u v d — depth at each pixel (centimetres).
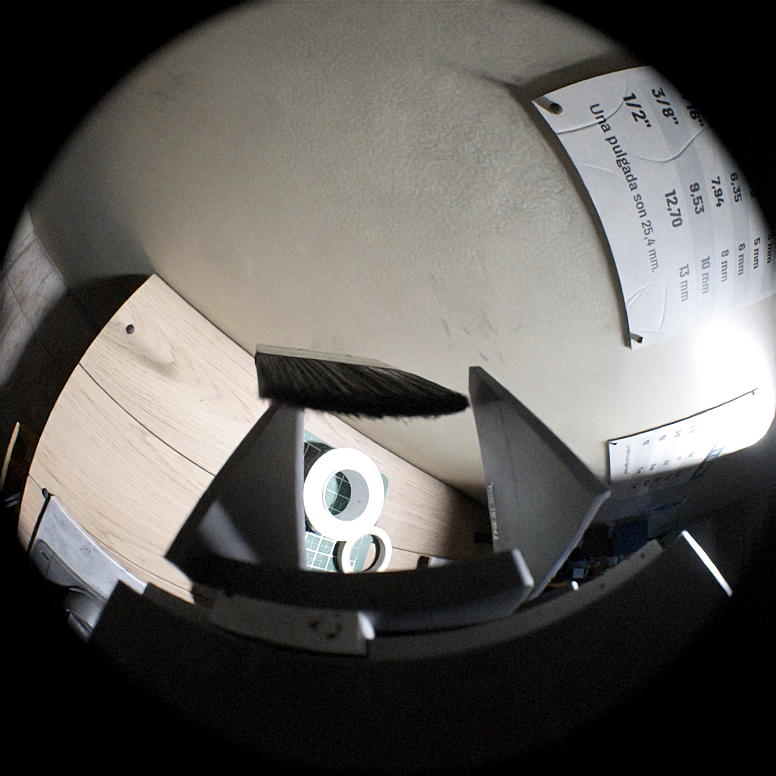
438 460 46.4
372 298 21.3
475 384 9.2
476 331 21.0
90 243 20.5
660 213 7.2
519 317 18.5
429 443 41.2
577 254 12.7
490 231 14.0
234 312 27.6
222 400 29.7
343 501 38.1
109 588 8.3
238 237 18.6
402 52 5.4
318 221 16.4
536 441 5.1
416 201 13.7
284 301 24.1
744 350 7.5
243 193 14.8
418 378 11.3
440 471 51.2
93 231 17.9
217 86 6.3
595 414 24.2
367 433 44.7
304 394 6.4
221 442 28.1
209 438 27.1
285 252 19.2
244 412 31.6
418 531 47.4
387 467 46.7
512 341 20.6
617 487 39.3
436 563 44.2
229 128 9.8
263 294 24.0
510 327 19.5
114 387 18.5
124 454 17.9
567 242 12.4
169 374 24.8
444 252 16.2
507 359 22.4
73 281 36.1
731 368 9.9
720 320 8.5
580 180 8.9
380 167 12.3
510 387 25.2
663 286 10.6
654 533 104.7
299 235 17.6
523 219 12.5
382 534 39.3
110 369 18.3
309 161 12.4
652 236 8.7
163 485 20.7
